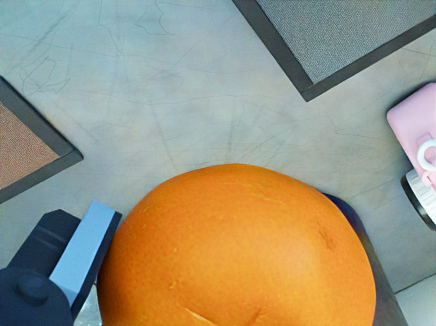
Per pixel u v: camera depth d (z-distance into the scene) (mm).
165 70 265
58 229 117
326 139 319
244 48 266
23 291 84
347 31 268
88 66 254
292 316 104
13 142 271
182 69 267
